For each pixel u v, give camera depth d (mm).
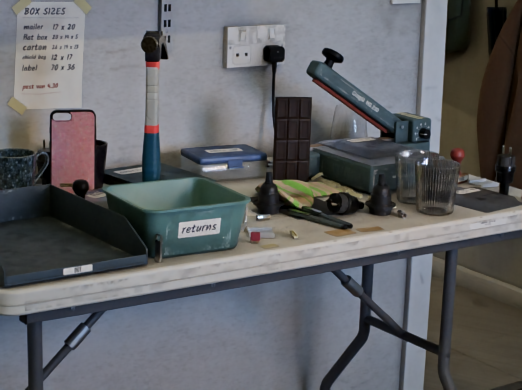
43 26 2696
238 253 2297
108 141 2839
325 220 2487
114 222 2273
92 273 2162
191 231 2259
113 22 2785
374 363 3398
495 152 4220
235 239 2313
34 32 2688
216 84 2959
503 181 2743
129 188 2378
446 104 4650
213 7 2912
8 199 2405
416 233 2501
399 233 2477
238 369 3159
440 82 3298
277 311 3188
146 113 2450
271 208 2542
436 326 4269
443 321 2835
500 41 4195
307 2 3048
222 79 2965
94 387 2947
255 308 3149
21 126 2718
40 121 2740
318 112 3131
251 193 2705
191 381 3091
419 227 2505
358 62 3166
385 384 3435
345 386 3359
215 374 3125
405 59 3244
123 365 2978
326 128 3154
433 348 2874
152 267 2204
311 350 3272
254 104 3026
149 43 2376
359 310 3331
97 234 2325
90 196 2563
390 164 2723
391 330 2981
